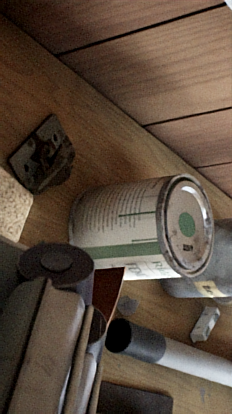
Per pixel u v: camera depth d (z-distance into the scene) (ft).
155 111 2.809
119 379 2.612
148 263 2.309
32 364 0.362
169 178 2.332
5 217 2.070
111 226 2.341
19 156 2.257
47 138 2.382
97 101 2.682
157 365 2.835
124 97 2.733
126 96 2.724
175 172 3.120
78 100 2.583
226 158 3.138
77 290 0.422
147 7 2.176
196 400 3.063
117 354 2.618
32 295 0.403
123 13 2.221
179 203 2.347
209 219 2.481
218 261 2.727
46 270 0.428
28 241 2.280
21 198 2.135
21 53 2.348
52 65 2.478
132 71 2.544
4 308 0.415
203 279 2.789
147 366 2.775
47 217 2.370
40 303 0.398
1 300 0.443
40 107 2.400
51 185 2.348
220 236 2.750
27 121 2.337
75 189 2.512
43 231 2.346
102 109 2.704
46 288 0.411
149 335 2.596
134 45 2.384
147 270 2.345
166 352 2.683
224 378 3.079
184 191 2.383
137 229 2.278
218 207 3.433
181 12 2.179
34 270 0.427
